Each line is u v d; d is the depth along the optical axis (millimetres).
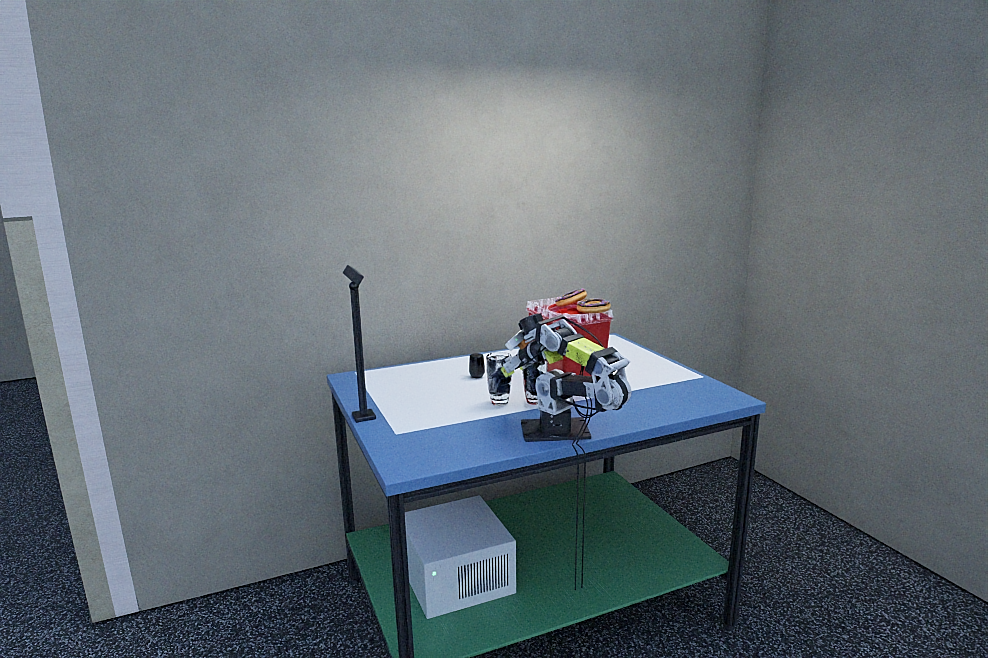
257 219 2199
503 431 1848
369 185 2328
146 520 2279
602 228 2778
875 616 2285
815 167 2758
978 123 2149
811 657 2112
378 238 2388
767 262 3064
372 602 2070
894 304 2513
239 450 2360
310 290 2330
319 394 2435
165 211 2076
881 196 2504
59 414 2084
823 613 2309
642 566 2228
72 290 2017
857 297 2657
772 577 2510
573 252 2747
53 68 1860
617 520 2501
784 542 2727
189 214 2107
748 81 2916
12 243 1920
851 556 2622
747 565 2586
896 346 2528
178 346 2189
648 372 2286
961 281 2271
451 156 2428
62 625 2285
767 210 3023
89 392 2106
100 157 1964
